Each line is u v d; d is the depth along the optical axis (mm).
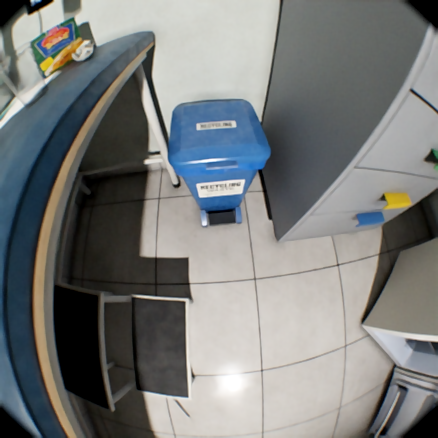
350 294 645
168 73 460
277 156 555
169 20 282
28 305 69
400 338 438
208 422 423
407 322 317
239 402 475
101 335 327
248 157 438
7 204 68
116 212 833
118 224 807
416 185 277
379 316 492
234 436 376
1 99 206
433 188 287
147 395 480
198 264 731
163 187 883
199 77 489
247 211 822
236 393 497
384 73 102
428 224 749
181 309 507
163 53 387
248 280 700
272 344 588
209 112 500
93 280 694
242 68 462
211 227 794
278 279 697
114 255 745
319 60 216
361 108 169
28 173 82
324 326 600
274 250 747
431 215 715
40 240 98
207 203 713
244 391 500
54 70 209
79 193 833
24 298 67
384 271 669
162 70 445
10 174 72
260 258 735
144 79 370
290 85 361
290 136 433
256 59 428
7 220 65
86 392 236
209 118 487
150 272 717
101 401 231
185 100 574
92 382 257
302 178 403
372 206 388
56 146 112
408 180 259
